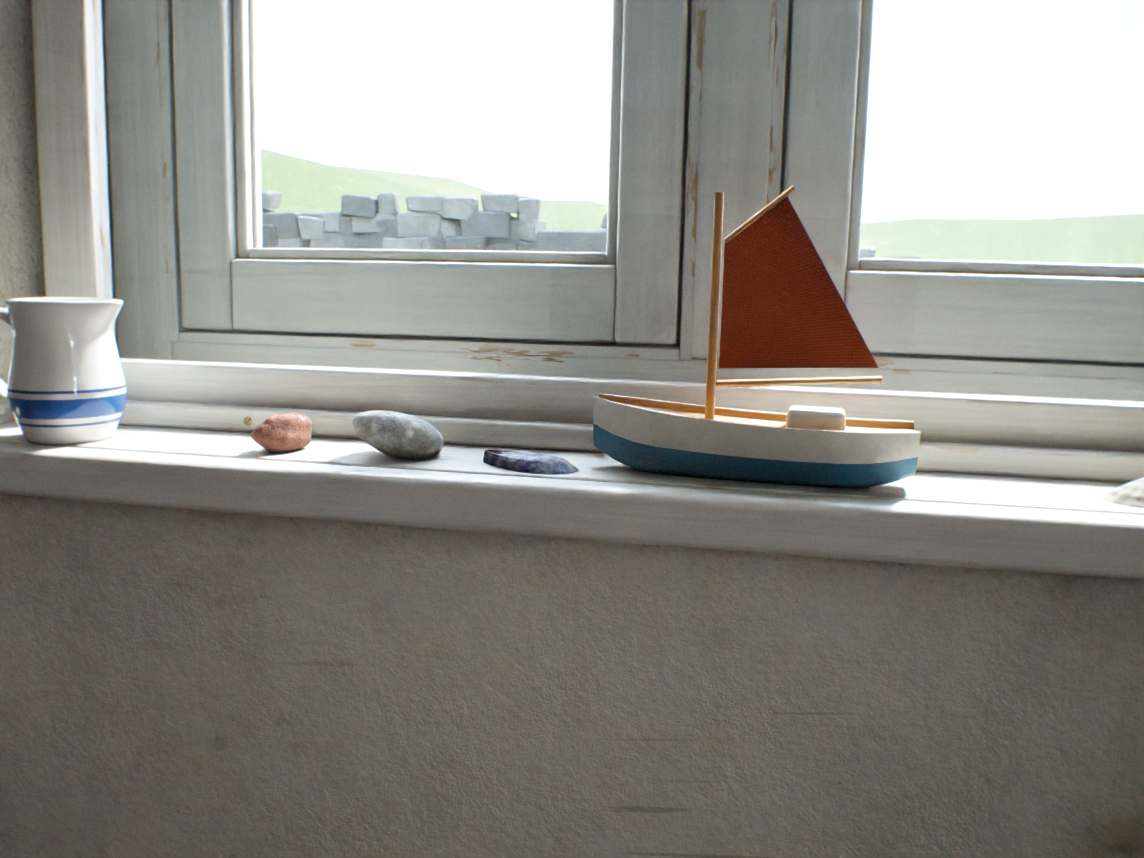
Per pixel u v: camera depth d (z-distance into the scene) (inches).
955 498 18.50
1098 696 18.34
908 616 18.83
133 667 22.65
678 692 20.02
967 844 19.31
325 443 22.96
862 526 17.72
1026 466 20.59
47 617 22.93
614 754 20.53
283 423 21.53
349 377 24.09
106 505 22.08
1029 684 18.57
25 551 22.75
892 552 17.69
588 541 19.89
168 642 22.33
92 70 24.47
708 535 18.33
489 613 20.59
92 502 22.15
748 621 19.49
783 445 18.84
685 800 20.38
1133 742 18.34
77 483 20.95
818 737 19.58
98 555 22.34
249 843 22.79
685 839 20.52
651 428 19.73
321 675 21.65
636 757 20.44
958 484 19.81
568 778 20.84
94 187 24.87
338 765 21.94
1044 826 18.94
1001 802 19.04
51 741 23.51
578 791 20.84
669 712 20.13
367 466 20.62
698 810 20.36
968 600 18.55
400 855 22.00
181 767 22.83
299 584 21.39
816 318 19.50
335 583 21.21
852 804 19.66
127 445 22.12
